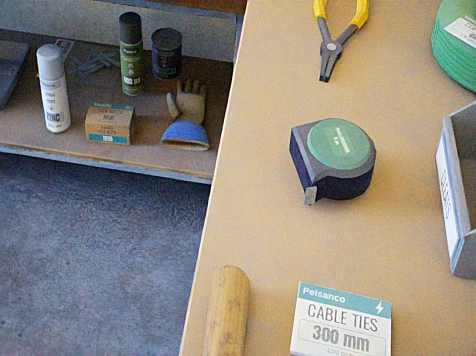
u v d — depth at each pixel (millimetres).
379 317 478
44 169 1941
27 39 2020
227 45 2041
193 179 1690
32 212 1824
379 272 520
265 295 497
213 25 2007
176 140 1739
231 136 618
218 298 465
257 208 557
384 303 487
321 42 736
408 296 506
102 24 2055
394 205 571
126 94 1871
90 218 1824
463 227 501
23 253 1726
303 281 509
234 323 452
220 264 514
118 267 1717
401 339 479
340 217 557
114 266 1718
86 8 2030
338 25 763
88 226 1804
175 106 1805
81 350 1546
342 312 479
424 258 533
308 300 484
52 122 1720
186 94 1840
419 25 775
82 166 1960
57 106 1693
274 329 477
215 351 436
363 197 575
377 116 653
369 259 528
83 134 1744
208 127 1799
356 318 476
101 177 1935
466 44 670
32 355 1528
